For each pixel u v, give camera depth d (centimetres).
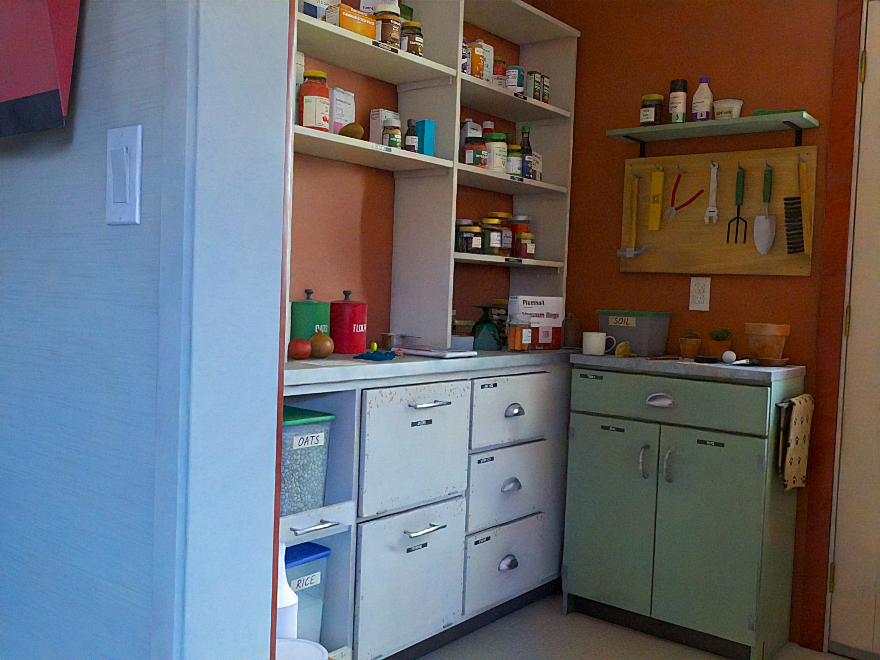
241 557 98.8
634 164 306.0
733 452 252.4
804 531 272.5
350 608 219.5
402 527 231.0
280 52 98.9
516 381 270.6
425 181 270.6
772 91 277.1
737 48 284.1
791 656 264.3
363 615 220.9
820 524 267.9
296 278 248.5
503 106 302.4
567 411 300.6
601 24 315.6
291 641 133.3
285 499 207.1
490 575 265.7
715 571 256.2
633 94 307.9
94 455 105.2
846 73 261.5
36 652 115.3
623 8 309.9
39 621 114.7
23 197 116.0
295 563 208.1
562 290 319.5
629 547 273.9
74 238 107.6
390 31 240.8
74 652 108.9
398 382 228.9
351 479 217.8
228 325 95.4
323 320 239.4
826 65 266.6
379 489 222.8
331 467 222.4
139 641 99.4
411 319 275.1
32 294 114.8
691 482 260.6
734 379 253.7
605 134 315.1
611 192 313.9
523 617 287.6
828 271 265.5
